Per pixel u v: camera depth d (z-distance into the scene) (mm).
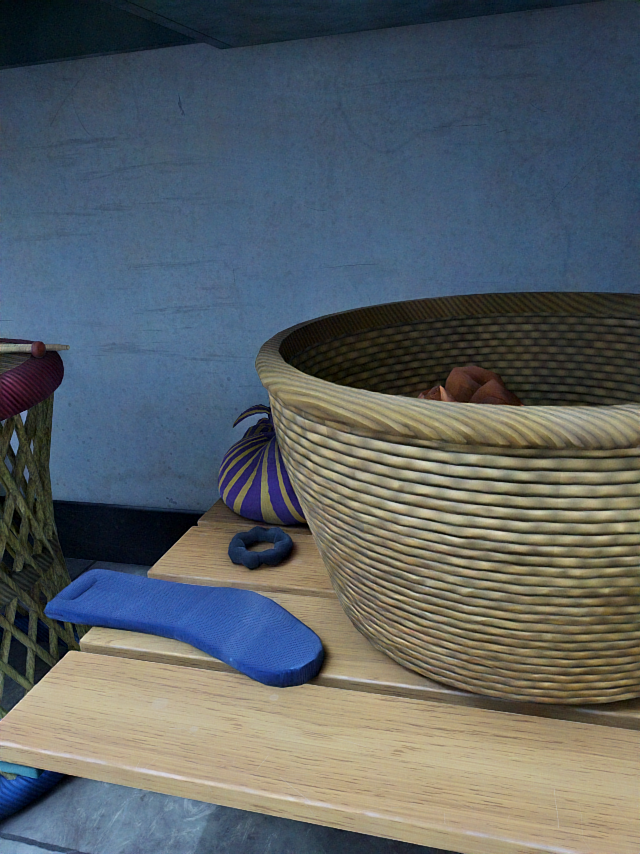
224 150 837
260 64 794
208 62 809
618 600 361
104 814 639
